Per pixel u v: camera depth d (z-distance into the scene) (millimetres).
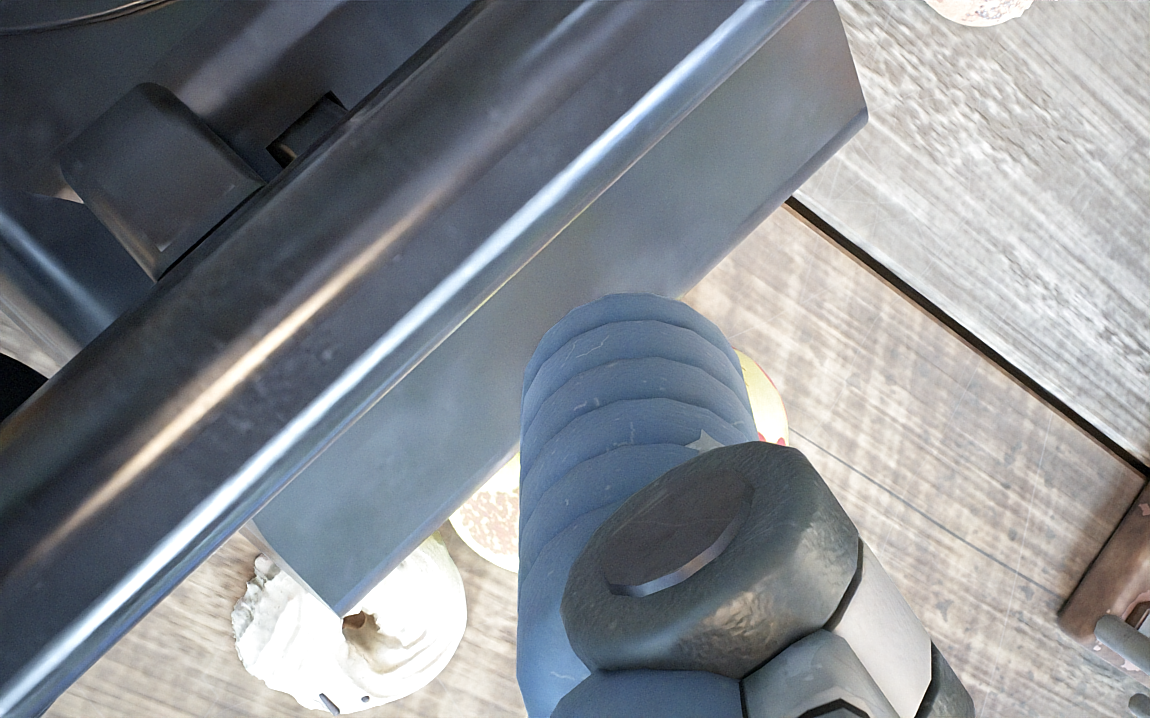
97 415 184
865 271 415
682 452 101
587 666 86
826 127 307
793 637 82
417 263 191
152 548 188
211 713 373
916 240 419
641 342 115
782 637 81
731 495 86
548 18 192
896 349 428
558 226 201
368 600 370
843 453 431
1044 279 442
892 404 433
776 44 277
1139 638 465
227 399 187
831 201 403
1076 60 423
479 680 403
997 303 438
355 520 282
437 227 191
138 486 185
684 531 86
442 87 191
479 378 280
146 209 203
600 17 193
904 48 398
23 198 216
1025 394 453
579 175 197
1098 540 485
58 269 224
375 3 225
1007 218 430
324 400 192
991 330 440
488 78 191
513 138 192
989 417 450
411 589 370
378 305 191
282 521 267
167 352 186
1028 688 493
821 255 407
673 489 90
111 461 184
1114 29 425
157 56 218
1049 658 493
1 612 183
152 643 361
